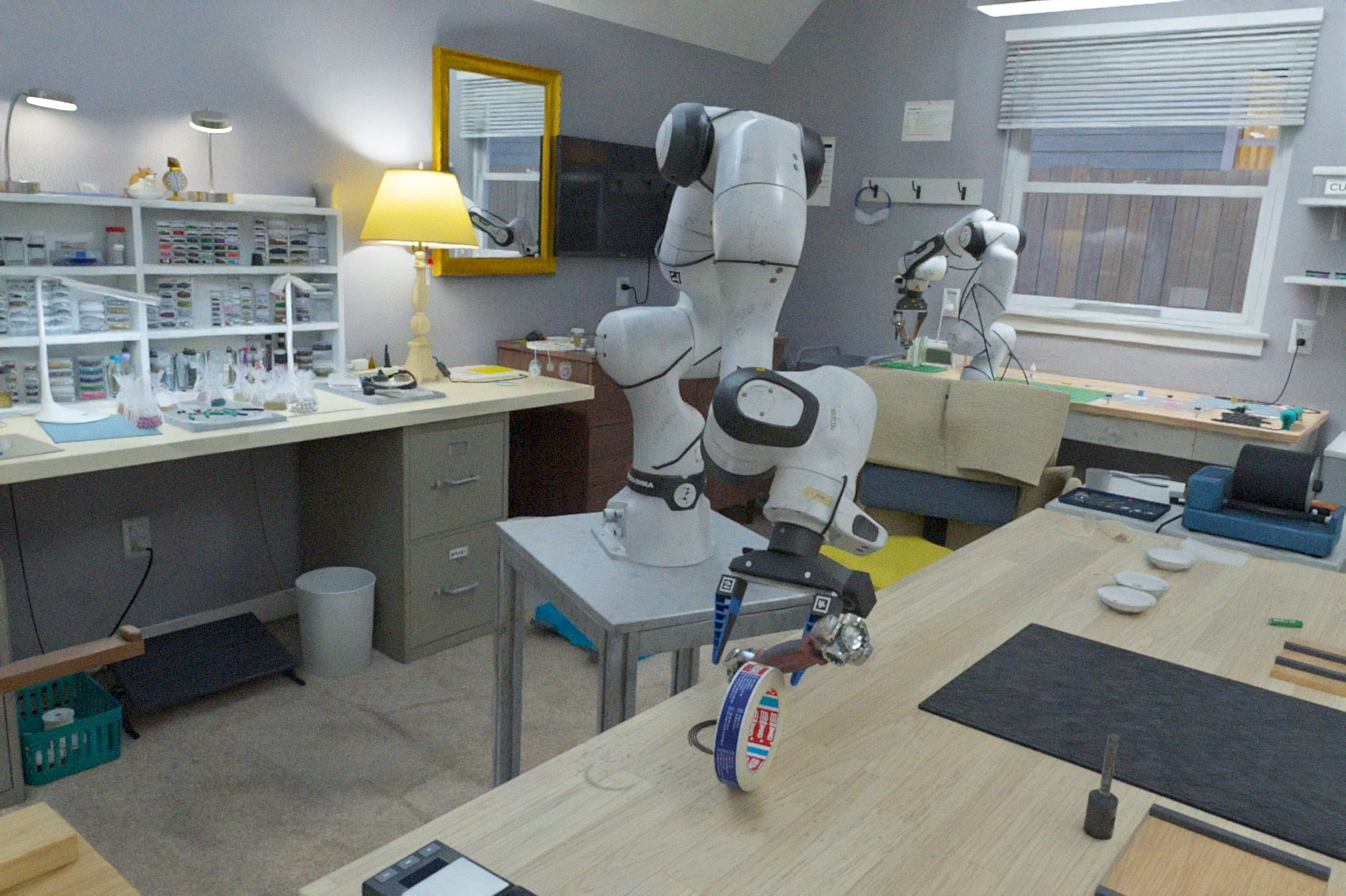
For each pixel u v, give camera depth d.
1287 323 3.498
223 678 2.569
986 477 2.526
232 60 2.751
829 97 4.470
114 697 2.348
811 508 1.047
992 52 3.999
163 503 2.822
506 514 3.093
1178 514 2.007
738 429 1.068
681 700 1.116
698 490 1.554
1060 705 1.144
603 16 3.771
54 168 2.466
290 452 3.099
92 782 2.235
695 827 0.883
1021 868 0.851
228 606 3.023
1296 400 3.513
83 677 2.462
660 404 1.497
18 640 2.595
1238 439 3.093
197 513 2.904
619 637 1.327
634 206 3.999
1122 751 1.048
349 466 2.924
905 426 2.580
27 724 2.426
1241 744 1.076
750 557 1.082
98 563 2.715
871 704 1.131
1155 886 0.820
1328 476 3.091
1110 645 1.322
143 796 2.194
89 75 2.489
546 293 3.810
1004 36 3.961
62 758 2.264
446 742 2.483
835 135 4.478
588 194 3.791
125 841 2.039
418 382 3.138
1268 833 0.918
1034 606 1.460
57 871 0.782
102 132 2.534
